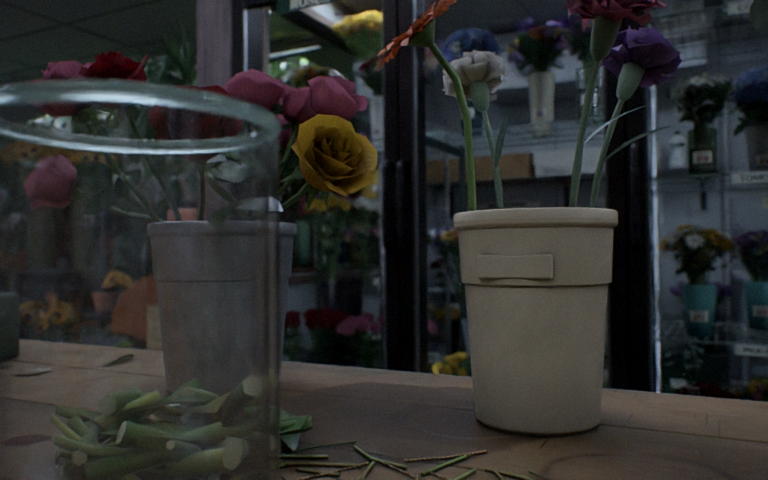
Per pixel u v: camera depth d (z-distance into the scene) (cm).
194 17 475.5
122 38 520.1
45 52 554.1
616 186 197.3
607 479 34.8
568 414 42.8
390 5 234.0
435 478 35.2
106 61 48.8
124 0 442.7
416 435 43.6
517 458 38.5
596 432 43.9
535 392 42.7
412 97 229.9
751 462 37.4
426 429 45.0
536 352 42.6
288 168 68.0
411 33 41.9
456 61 54.6
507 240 42.7
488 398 44.7
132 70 49.4
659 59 48.5
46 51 551.4
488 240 43.6
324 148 45.8
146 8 457.4
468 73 54.8
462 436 43.2
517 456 38.9
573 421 42.9
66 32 505.0
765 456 38.5
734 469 36.2
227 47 273.0
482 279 44.1
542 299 42.3
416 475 35.3
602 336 44.5
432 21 44.2
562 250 42.0
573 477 35.2
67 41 526.2
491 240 43.5
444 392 56.9
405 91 230.7
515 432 43.5
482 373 45.2
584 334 43.0
